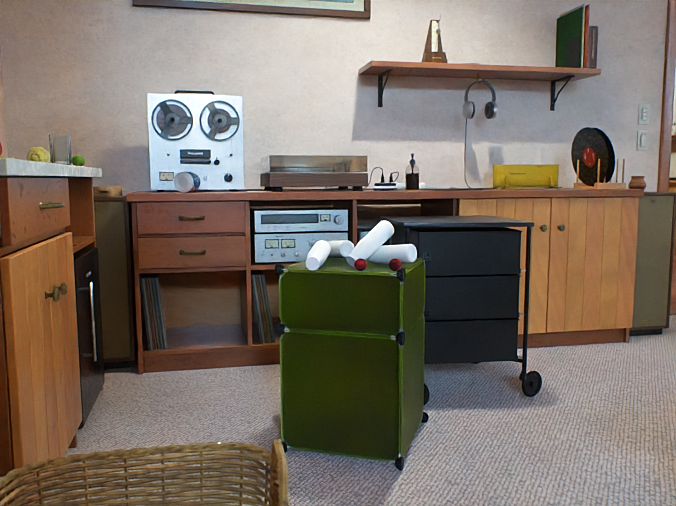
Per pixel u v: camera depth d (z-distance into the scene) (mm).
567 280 3077
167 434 2080
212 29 3097
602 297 3130
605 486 1720
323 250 1896
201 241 2685
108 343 2759
